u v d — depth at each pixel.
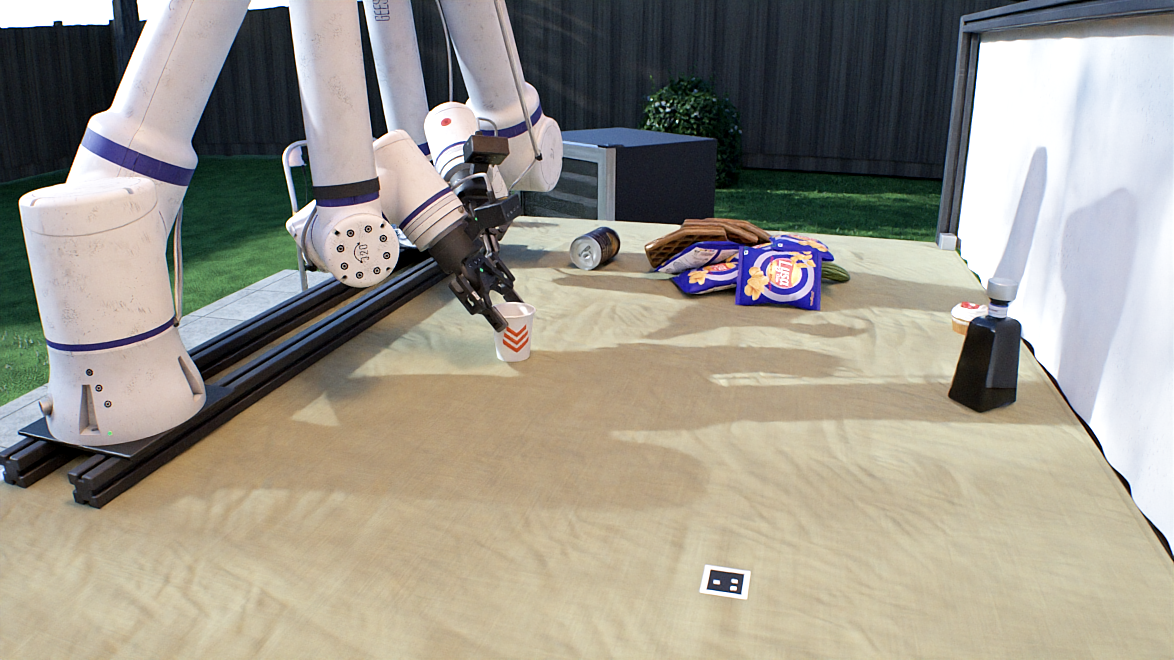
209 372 1.155
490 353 1.262
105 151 0.949
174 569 0.717
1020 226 1.389
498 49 1.458
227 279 4.298
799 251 1.513
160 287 0.887
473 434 0.997
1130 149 0.919
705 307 1.488
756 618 0.668
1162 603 0.656
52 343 0.839
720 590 0.705
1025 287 1.344
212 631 0.638
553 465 0.924
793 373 1.186
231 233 5.423
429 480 0.889
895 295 1.567
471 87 1.526
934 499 0.845
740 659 0.621
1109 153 0.992
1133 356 0.872
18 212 6.507
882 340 1.321
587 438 0.989
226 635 0.635
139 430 0.867
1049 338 1.194
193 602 0.673
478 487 0.876
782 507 0.836
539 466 0.922
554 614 0.675
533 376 1.175
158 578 0.702
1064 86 1.183
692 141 3.019
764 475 0.901
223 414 1.010
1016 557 0.738
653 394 1.115
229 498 0.842
